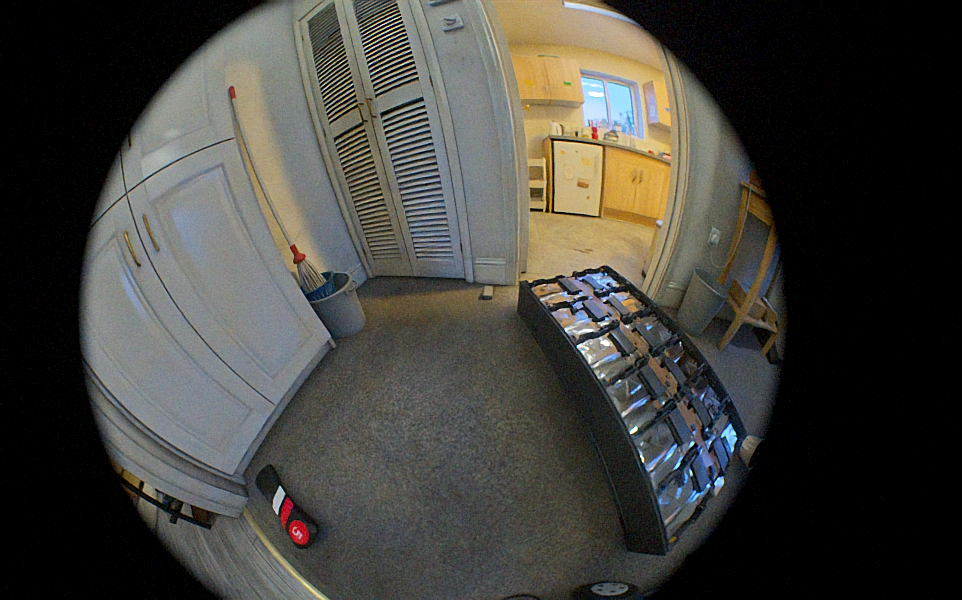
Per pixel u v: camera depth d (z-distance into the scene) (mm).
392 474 436
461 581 185
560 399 500
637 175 1080
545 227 1550
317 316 745
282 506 312
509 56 324
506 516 303
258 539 210
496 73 352
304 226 856
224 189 312
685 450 141
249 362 480
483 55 305
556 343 542
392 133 663
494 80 377
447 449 473
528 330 733
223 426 361
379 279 1307
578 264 1015
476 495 362
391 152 733
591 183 1428
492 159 624
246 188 375
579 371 434
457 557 241
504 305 871
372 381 696
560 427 438
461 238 915
